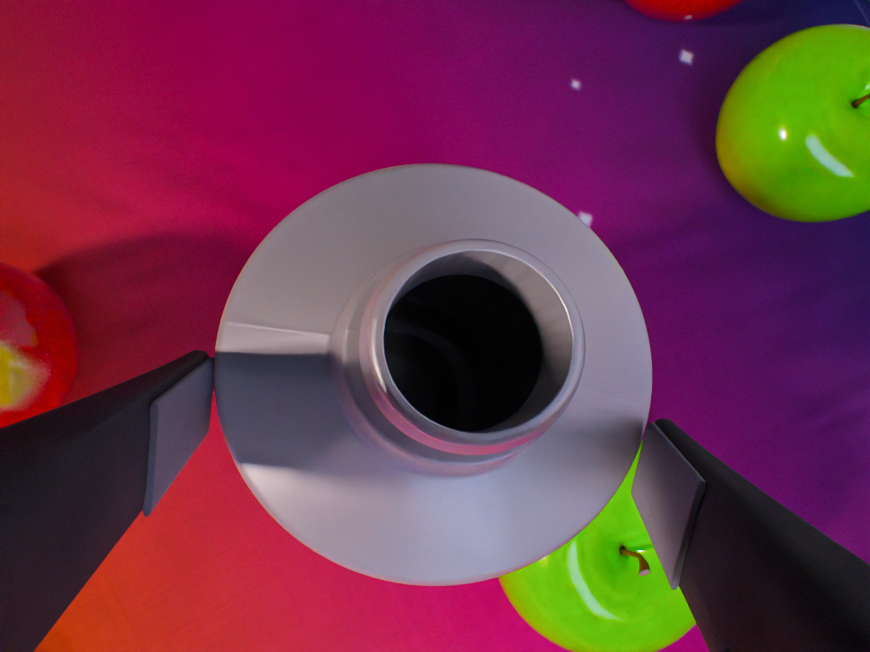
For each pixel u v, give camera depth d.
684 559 0.113
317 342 0.125
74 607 0.278
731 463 0.319
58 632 0.276
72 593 0.090
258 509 0.291
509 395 0.257
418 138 0.321
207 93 0.312
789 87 0.275
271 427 0.126
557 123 0.330
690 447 0.122
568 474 0.131
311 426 0.124
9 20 0.306
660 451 0.128
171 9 0.315
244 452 0.128
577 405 0.130
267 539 0.290
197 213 0.305
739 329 0.328
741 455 0.320
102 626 0.279
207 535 0.288
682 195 0.333
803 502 0.320
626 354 0.137
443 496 0.124
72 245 0.296
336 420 0.123
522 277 0.106
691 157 0.336
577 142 0.330
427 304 0.287
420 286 0.254
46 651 0.275
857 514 0.323
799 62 0.276
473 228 0.132
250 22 0.319
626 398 0.136
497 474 0.125
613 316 0.137
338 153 0.316
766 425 0.323
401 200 0.135
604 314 0.136
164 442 0.112
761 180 0.291
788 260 0.335
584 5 0.340
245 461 0.128
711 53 0.345
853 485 0.324
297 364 0.125
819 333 0.332
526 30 0.335
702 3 0.301
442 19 0.330
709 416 0.320
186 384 0.119
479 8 0.333
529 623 0.252
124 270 0.298
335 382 0.121
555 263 0.135
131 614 0.280
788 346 0.329
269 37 0.319
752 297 0.330
